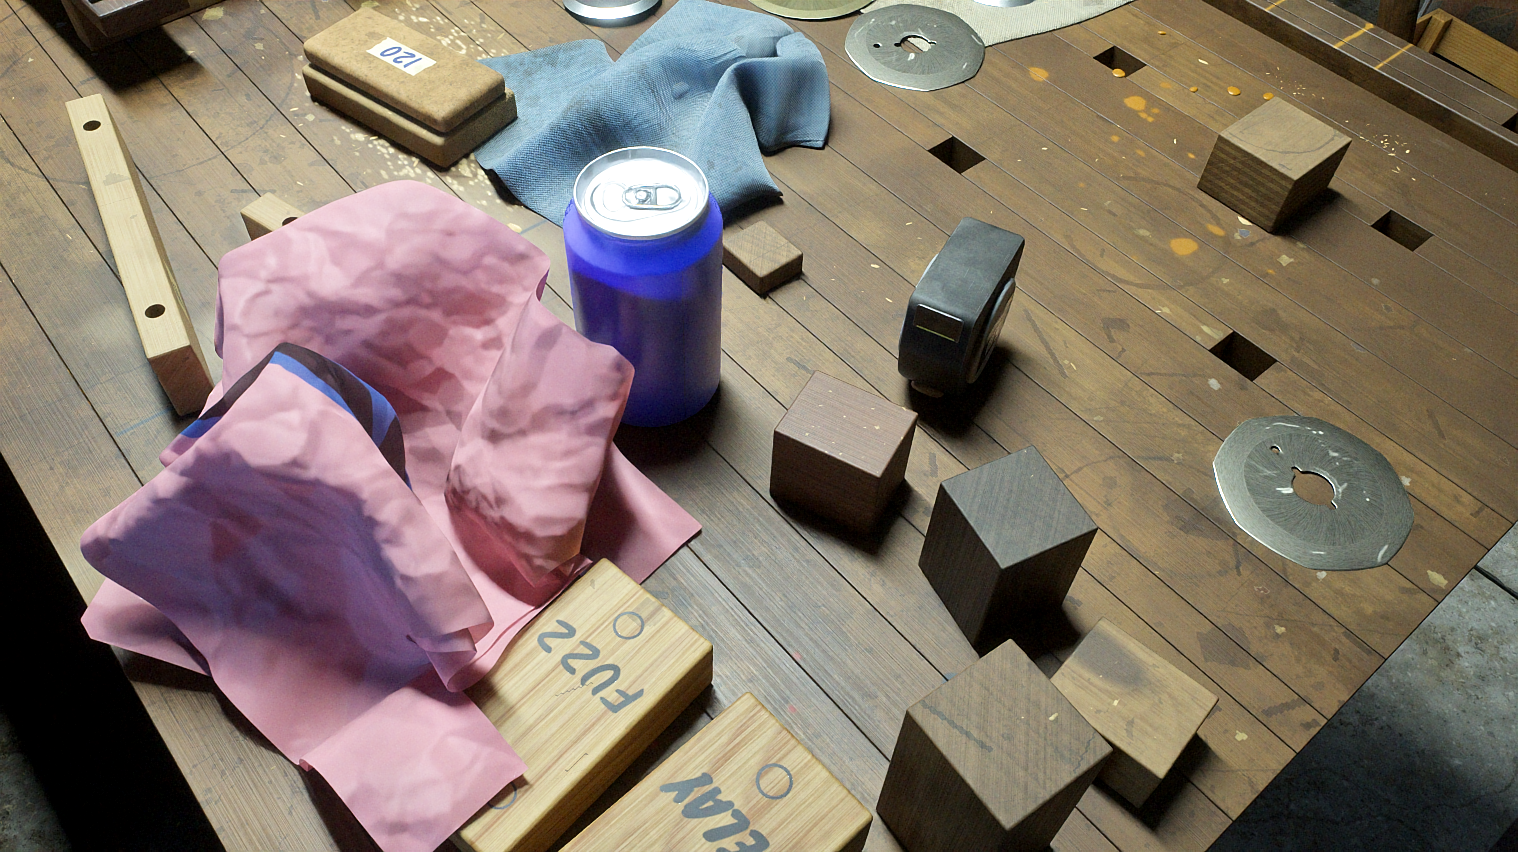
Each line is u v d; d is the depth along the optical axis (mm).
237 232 626
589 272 473
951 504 459
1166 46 757
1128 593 505
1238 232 650
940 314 510
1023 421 562
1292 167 626
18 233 620
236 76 709
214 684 467
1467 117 721
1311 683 482
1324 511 533
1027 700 378
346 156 666
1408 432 565
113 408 551
